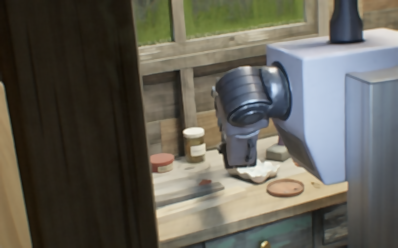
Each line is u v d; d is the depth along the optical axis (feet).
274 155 7.005
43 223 0.573
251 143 4.627
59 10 0.531
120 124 0.578
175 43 7.115
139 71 0.577
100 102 0.565
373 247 3.993
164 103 7.333
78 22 0.540
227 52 7.321
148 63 6.962
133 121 0.582
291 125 4.229
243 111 4.095
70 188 0.573
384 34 4.432
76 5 0.535
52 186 0.566
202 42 7.245
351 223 4.175
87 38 0.546
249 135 4.522
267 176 6.445
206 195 6.099
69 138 0.562
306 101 3.968
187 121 7.331
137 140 0.588
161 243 5.445
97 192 0.585
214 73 7.486
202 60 7.217
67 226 0.581
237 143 4.669
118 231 0.604
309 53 4.002
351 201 4.125
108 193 0.590
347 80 3.918
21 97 0.538
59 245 0.583
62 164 0.565
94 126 0.568
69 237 0.585
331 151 4.117
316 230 6.232
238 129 4.395
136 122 0.584
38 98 0.542
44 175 0.561
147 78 7.176
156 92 7.248
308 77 3.925
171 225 5.690
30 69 0.533
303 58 3.893
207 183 6.506
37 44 0.530
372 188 3.869
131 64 0.568
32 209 0.592
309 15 7.733
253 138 4.601
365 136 3.812
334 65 3.956
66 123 0.557
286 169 6.769
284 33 7.653
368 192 3.887
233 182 6.539
